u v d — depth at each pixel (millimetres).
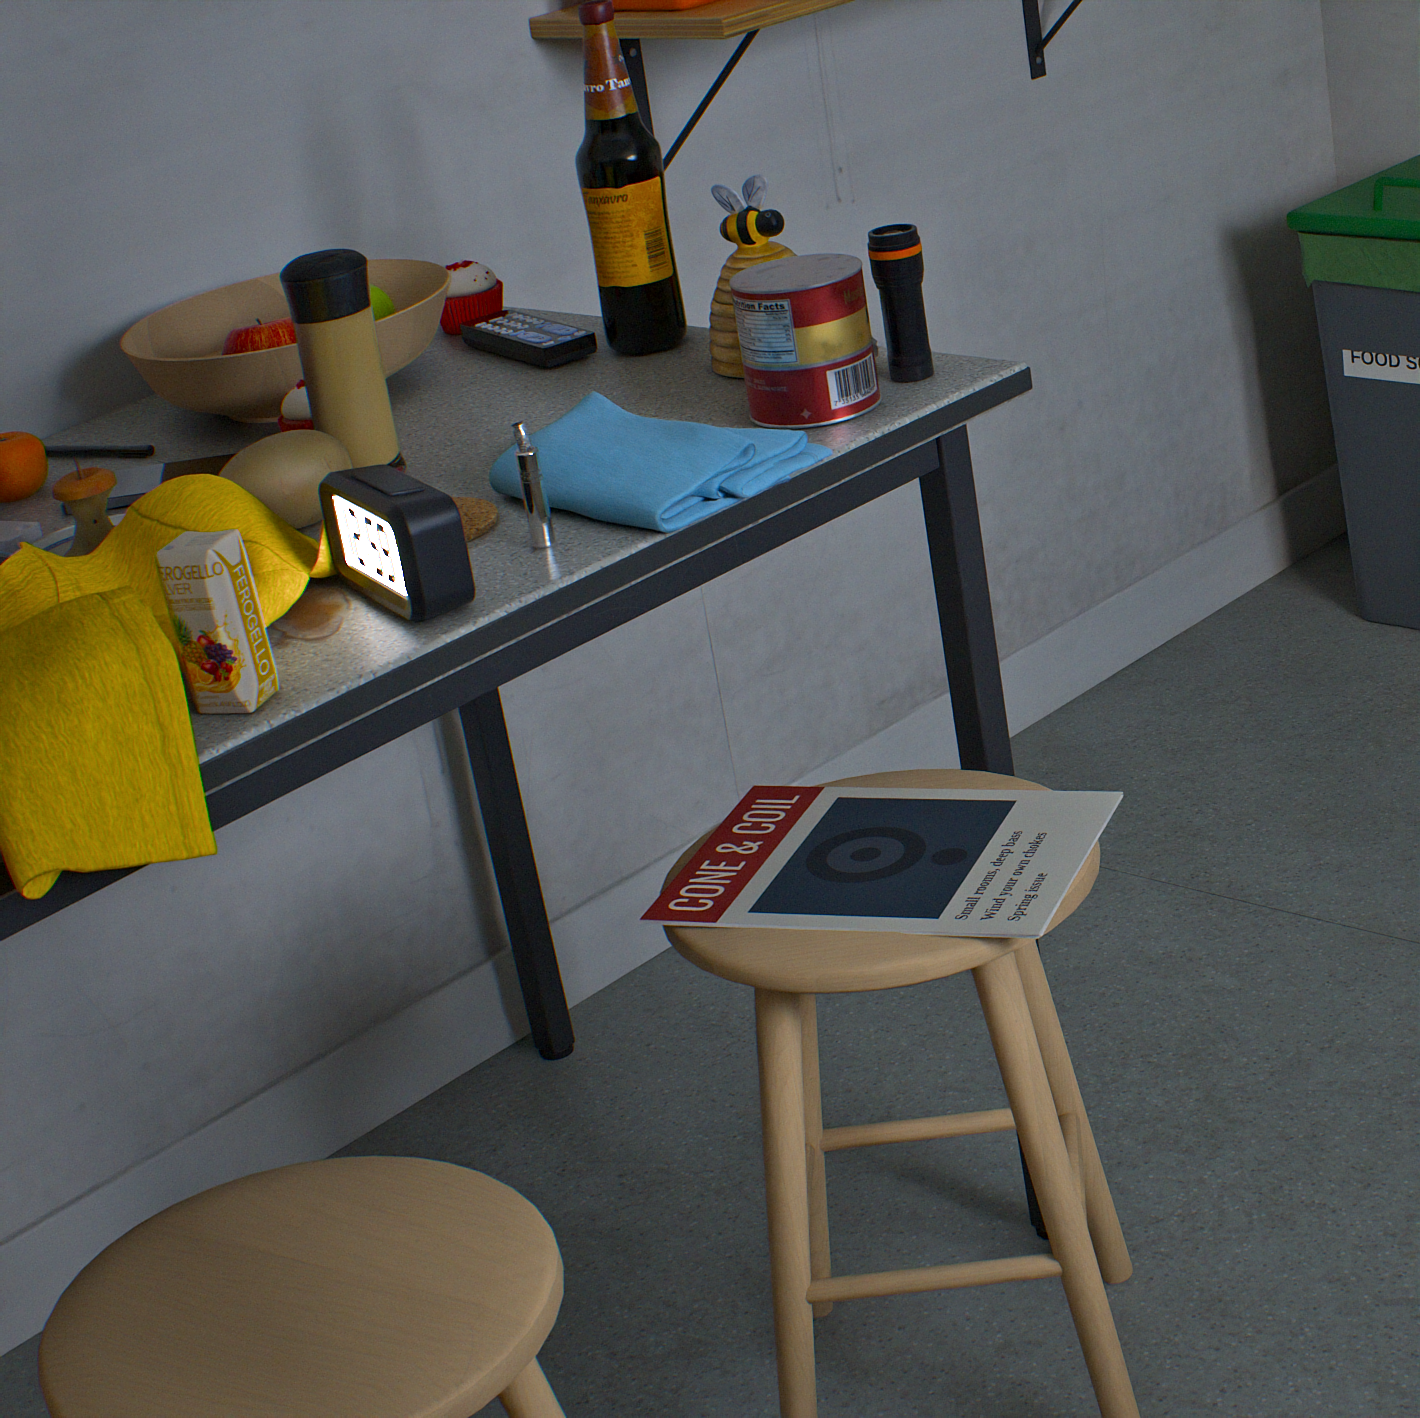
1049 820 1952
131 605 1506
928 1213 2325
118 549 1719
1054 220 3190
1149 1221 2284
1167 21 3310
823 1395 2096
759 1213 2346
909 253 1971
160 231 2227
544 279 2584
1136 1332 2139
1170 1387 2068
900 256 1969
